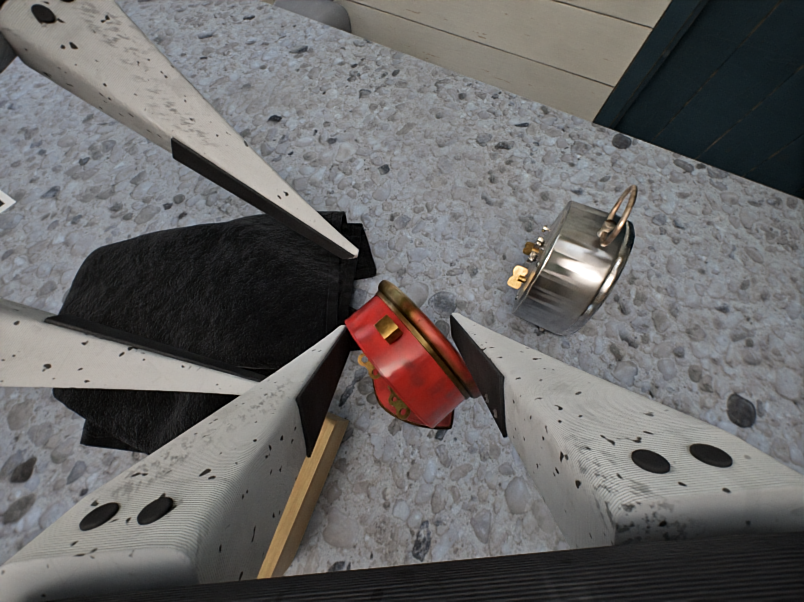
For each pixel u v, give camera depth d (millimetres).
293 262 267
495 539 218
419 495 229
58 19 85
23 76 413
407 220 323
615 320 281
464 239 314
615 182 343
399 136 370
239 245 272
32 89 403
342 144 365
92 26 89
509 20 732
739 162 772
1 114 385
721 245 312
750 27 593
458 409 252
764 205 331
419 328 136
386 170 350
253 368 236
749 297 290
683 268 302
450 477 233
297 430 80
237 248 271
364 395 256
